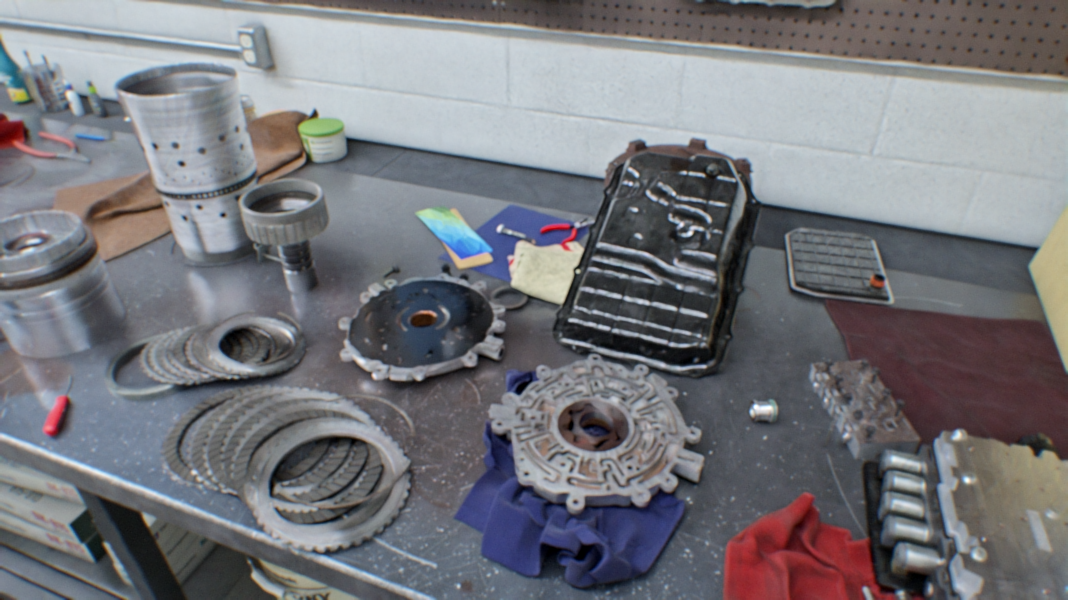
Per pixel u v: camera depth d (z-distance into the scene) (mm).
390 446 945
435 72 1679
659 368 1087
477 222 1496
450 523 861
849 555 810
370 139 1863
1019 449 832
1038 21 1176
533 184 1655
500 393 1054
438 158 1783
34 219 1153
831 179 1469
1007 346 1139
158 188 1288
